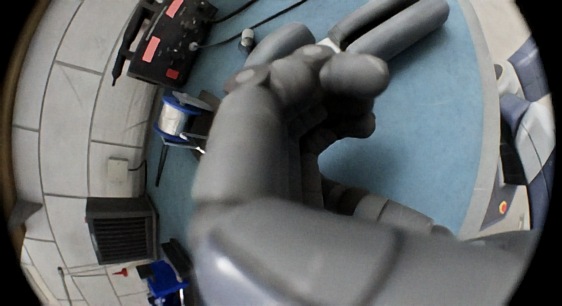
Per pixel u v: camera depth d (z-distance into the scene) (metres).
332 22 0.129
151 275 0.151
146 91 0.411
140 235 0.283
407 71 0.091
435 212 0.071
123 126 0.376
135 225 0.270
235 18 0.230
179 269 0.176
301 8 0.153
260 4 0.199
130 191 0.428
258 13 0.196
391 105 0.098
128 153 0.407
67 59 0.153
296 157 0.070
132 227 0.265
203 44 0.281
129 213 0.257
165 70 0.236
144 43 0.184
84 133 0.266
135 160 0.432
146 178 0.389
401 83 0.094
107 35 0.236
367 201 0.063
